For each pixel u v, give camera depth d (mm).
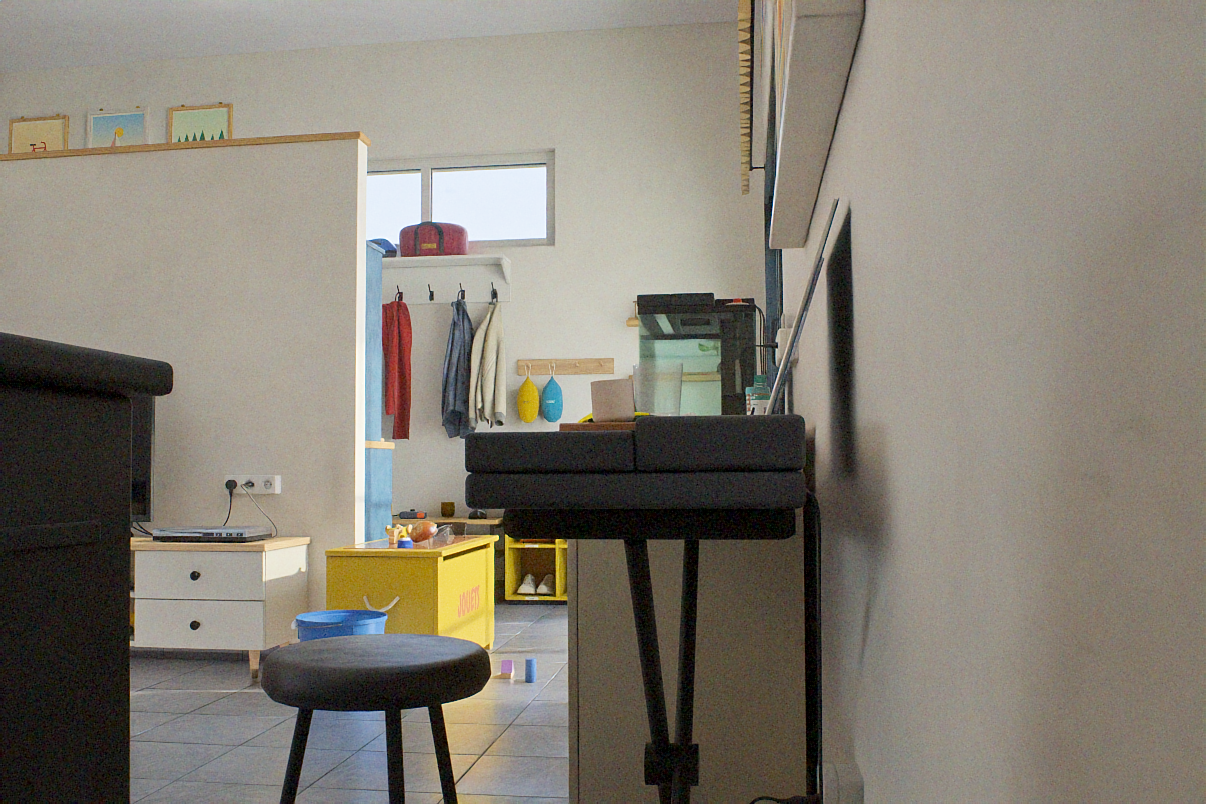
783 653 1920
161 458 4246
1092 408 383
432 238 6160
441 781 1607
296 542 3995
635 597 1178
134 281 4303
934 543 716
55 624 524
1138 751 338
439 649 1503
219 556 3765
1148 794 329
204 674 3868
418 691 1383
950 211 643
